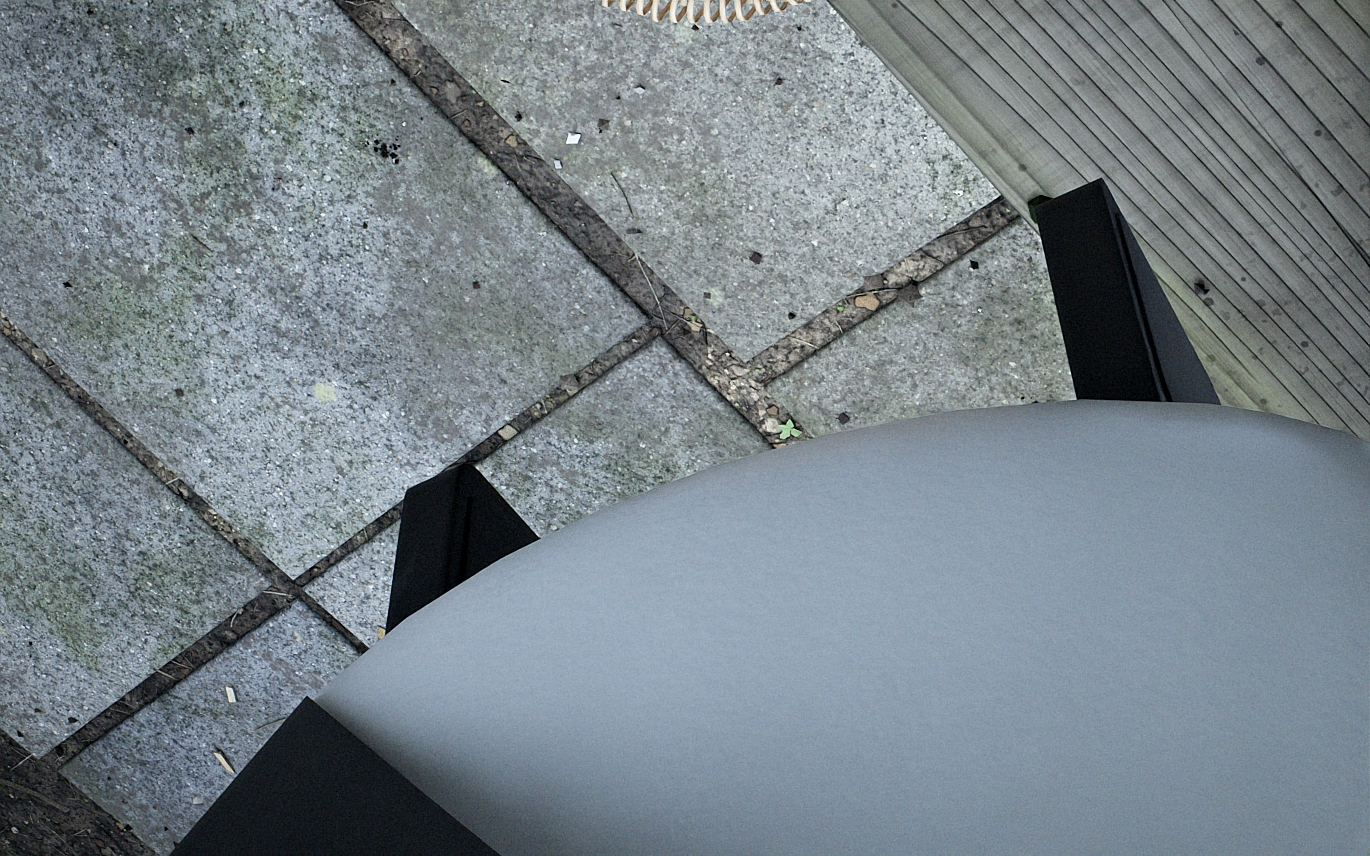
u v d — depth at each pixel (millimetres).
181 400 1490
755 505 80
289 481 1521
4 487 1585
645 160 1294
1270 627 72
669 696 72
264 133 1327
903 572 74
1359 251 344
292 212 1364
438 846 62
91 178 1375
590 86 1267
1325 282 348
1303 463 81
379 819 67
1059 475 78
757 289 1342
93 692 1728
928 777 66
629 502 85
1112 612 72
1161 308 110
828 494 79
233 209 1370
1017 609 72
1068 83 333
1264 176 338
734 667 72
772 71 1242
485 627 80
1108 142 339
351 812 69
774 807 67
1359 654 72
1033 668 70
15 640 1705
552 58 1259
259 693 1683
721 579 76
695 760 69
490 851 59
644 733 71
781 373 1388
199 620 1640
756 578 76
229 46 1289
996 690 69
